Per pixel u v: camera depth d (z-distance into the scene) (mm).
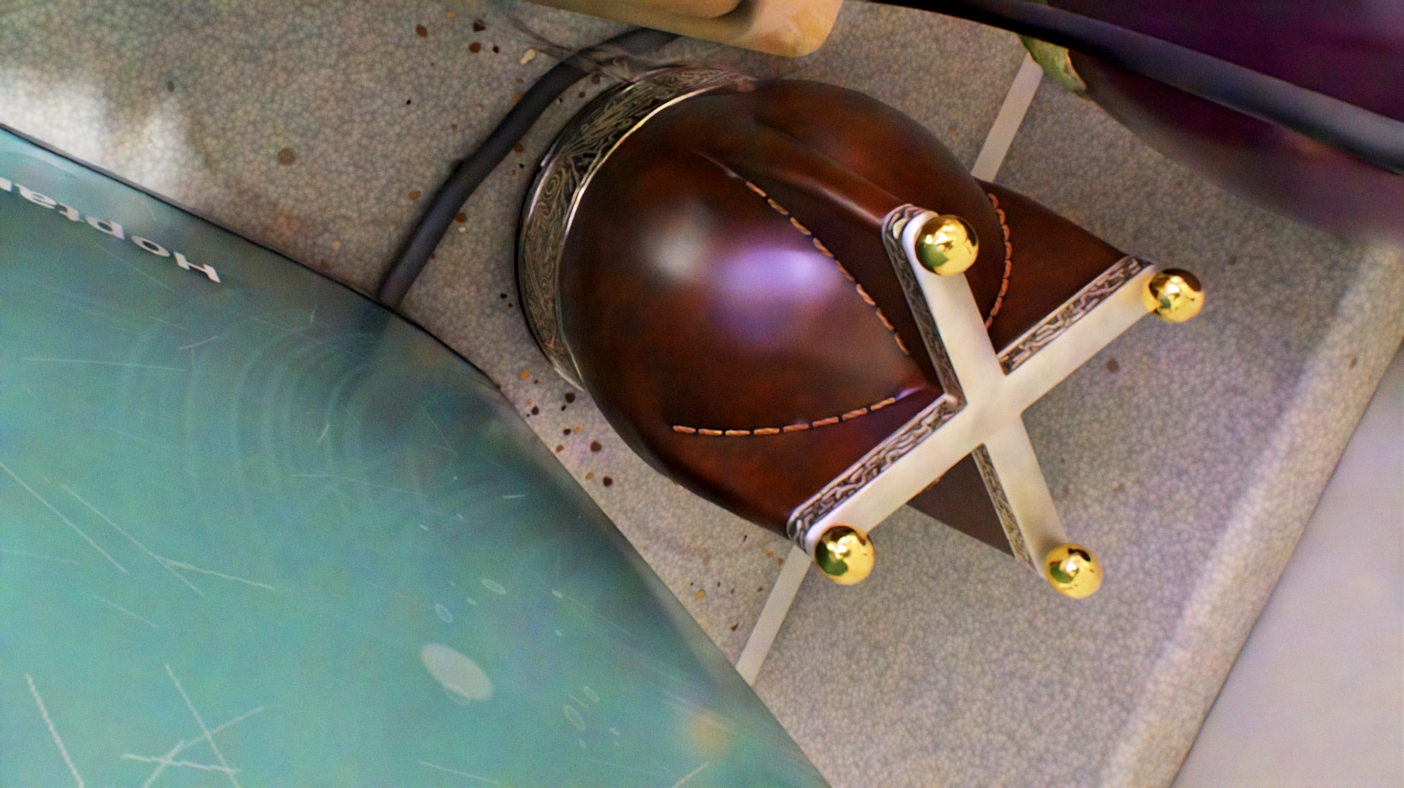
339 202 248
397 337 216
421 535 126
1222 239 247
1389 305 223
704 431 208
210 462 115
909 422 188
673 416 212
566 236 243
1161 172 265
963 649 267
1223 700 237
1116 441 253
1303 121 148
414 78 247
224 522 104
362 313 218
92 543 90
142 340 138
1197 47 183
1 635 75
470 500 146
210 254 197
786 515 185
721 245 203
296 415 141
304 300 201
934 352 185
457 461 159
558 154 257
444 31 247
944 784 260
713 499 200
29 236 153
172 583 91
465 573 123
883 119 218
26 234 153
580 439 285
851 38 284
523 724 99
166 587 90
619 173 228
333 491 124
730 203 205
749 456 199
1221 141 188
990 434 188
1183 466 238
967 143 305
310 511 116
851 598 300
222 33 231
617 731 108
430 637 105
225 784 74
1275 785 225
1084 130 286
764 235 200
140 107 229
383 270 256
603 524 181
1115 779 231
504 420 207
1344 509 230
